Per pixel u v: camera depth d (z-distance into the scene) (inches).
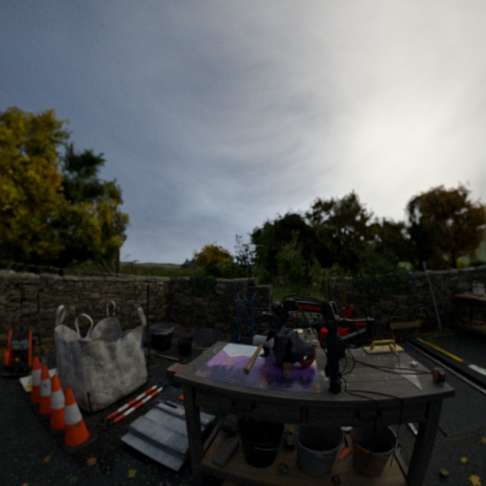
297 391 28.25
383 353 38.63
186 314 174.42
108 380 50.93
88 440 30.49
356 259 994.52
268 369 37.36
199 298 175.29
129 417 45.74
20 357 48.52
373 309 131.27
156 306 171.46
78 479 18.87
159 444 34.55
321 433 33.99
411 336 112.39
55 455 21.87
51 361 64.89
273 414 27.69
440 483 17.02
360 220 906.67
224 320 164.06
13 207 182.03
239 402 29.75
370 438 29.95
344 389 26.44
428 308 118.07
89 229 294.26
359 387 26.89
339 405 24.04
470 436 24.54
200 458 29.44
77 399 41.60
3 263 217.47
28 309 75.65
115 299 133.77
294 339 42.67
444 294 115.95
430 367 68.97
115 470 25.03
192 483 26.69
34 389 36.70
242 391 28.89
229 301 166.28
